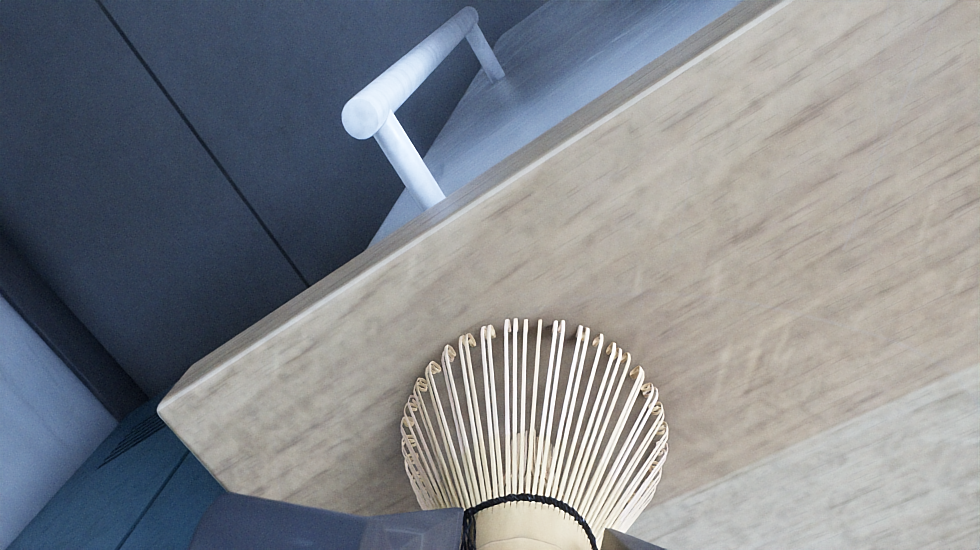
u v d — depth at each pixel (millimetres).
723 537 244
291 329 222
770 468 230
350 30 976
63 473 1089
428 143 1035
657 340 213
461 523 173
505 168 207
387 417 233
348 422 236
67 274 1179
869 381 213
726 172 190
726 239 198
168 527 624
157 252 1148
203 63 1011
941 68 175
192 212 1113
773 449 227
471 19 510
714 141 187
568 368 220
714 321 209
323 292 222
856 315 205
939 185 187
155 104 1043
